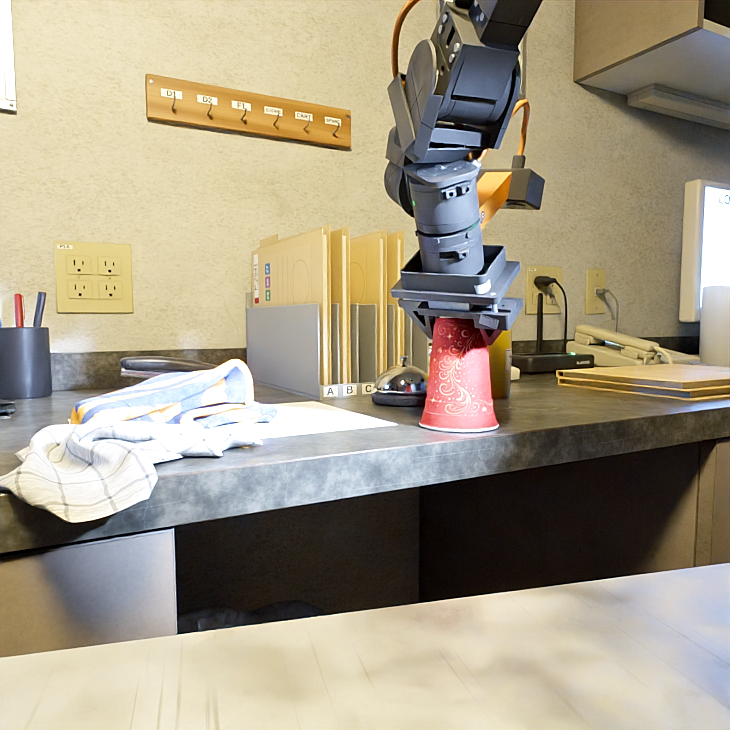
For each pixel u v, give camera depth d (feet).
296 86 3.691
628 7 4.303
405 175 1.775
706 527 2.497
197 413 1.950
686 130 5.473
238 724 0.687
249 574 3.794
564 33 4.687
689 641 0.860
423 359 3.007
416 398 2.464
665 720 0.690
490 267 1.747
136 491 1.280
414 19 4.046
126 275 3.298
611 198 5.079
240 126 3.505
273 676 0.780
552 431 1.979
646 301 5.395
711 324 4.397
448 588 4.105
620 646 0.847
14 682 0.770
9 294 3.057
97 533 1.334
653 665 0.800
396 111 1.642
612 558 2.911
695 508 2.530
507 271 1.831
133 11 3.227
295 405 2.518
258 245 3.655
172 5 3.318
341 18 3.796
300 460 1.554
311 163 3.776
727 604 0.971
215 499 1.456
